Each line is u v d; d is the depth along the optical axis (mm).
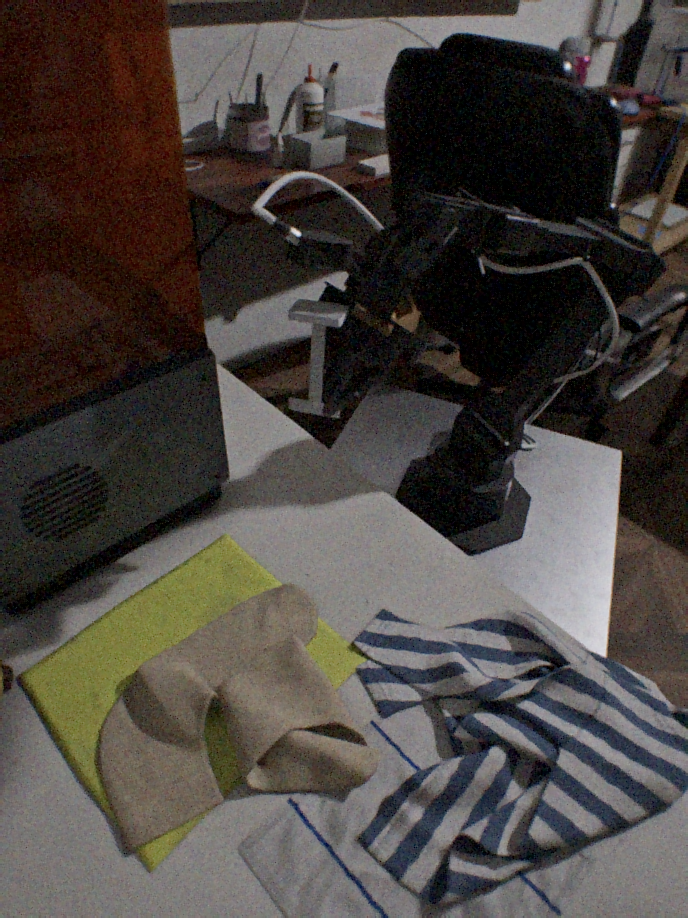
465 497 825
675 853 440
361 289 526
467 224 536
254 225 1716
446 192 1139
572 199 935
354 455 976
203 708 483
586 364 1405
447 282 1347
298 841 437
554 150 897
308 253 476
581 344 758
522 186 983
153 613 576
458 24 1832
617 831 451
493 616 589
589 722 496
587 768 464
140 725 491
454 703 515
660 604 1464
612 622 1419
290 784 463
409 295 2048
